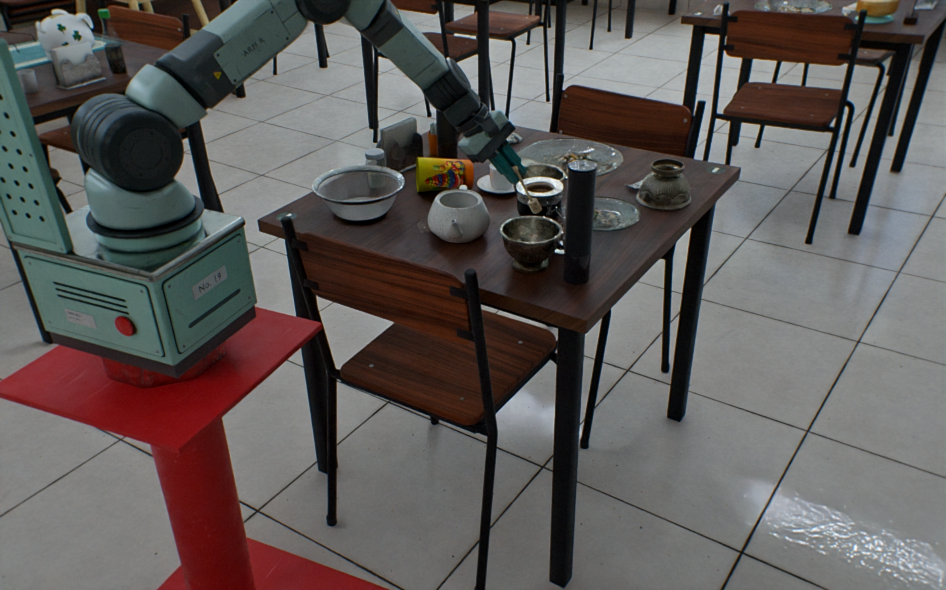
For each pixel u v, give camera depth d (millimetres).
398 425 2470
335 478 2095
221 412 1347
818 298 3008
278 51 1331
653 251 1749
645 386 2602
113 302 1296
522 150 2233
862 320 2885
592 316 1552
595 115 2427
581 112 2452
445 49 3932
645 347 2777
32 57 2978
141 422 1330
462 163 1999
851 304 2970
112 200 1246
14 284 3213
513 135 2295
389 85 5168
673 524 2132
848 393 2559
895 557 2047
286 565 2032
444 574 2013
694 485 2244
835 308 2951
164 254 1280
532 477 2277
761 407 2509
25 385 1420
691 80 3455
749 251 3307
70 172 4096
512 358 1954
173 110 1254
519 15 4640
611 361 2715
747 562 2032
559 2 4377
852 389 2575
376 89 4267
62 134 3220
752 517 2150
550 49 5728
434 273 1557
